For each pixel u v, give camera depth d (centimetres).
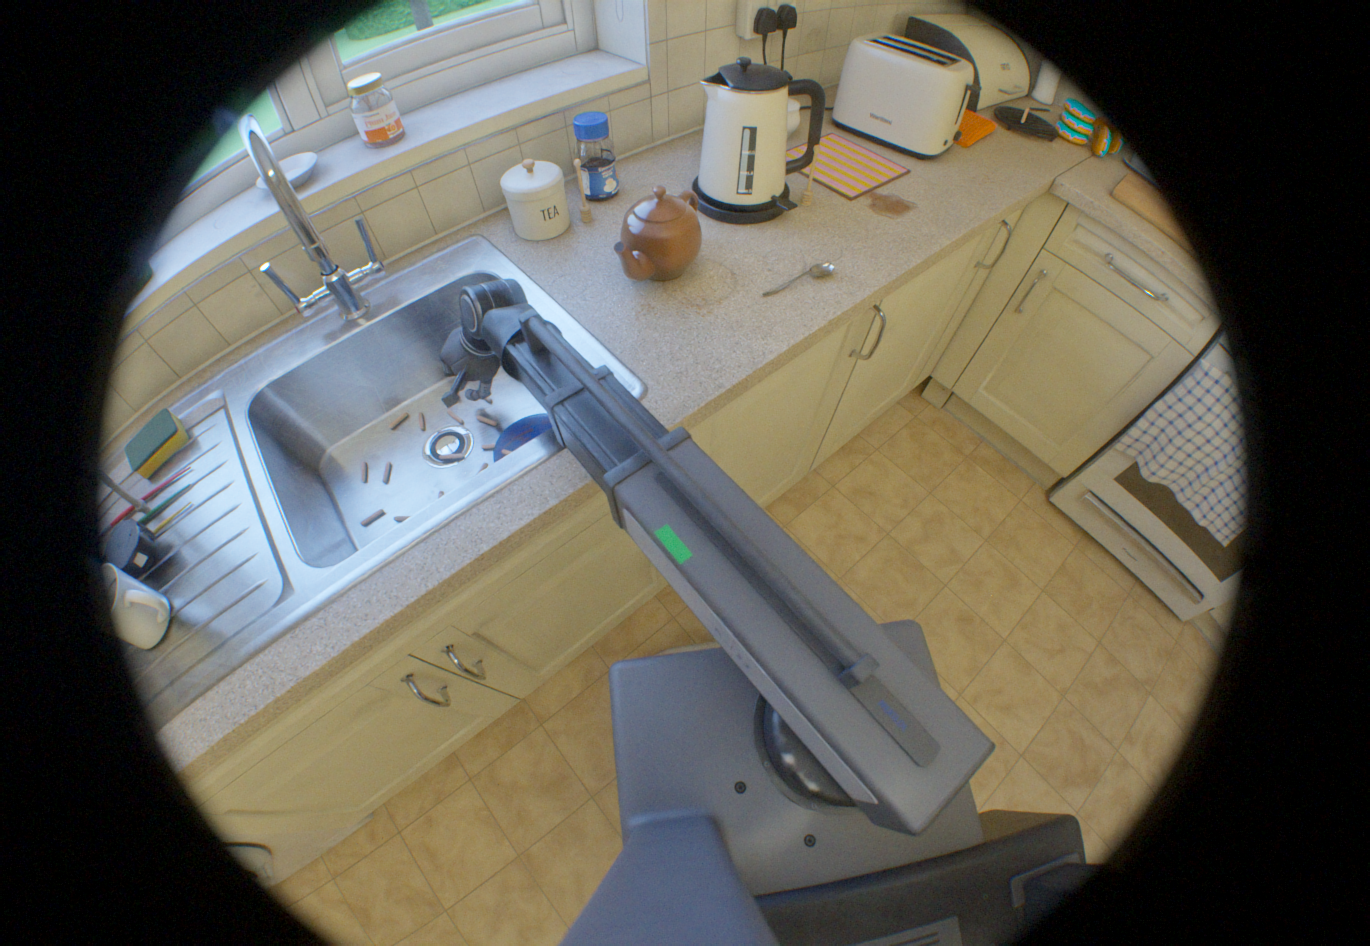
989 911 38.2
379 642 53.6
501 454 80.5
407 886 108.5
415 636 65.7
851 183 91.9
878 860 42.1
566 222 84.5
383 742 82.7
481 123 77.2
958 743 33.4
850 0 100.6
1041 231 111.3
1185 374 101.6
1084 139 106.7
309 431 78.9
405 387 86.4
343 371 76.8
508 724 128.7
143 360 63.5
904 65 86.0
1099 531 143.4
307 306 69.3
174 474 62.0
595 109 87.1
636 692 50.3
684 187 91.9
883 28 113.6
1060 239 108.6
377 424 86.2
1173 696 124.7
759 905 40.0
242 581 54.2
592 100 85.4
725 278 78.0
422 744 95.8
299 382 72.8
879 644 37.1
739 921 14.9
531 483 59.9
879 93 93.1
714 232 84.3
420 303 78.2
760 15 87.1
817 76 114.0
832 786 41.2
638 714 49.2
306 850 99.8
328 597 52.5
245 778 60.0
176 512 58.4
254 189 70.8
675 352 70.2
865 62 90.4
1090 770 117.5
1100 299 108.9
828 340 89.8
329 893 106.0
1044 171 98.9
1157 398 114.8
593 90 85.0
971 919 38.0
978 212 88.5
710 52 92.2
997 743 123.1
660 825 42.0
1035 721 125.2
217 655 49.2
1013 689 129.8
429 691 80.5
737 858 42.7
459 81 82.6
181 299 62.9
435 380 89.6
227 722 45.8
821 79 115.6
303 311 69.4
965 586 145.2
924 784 32.2
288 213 45.4
